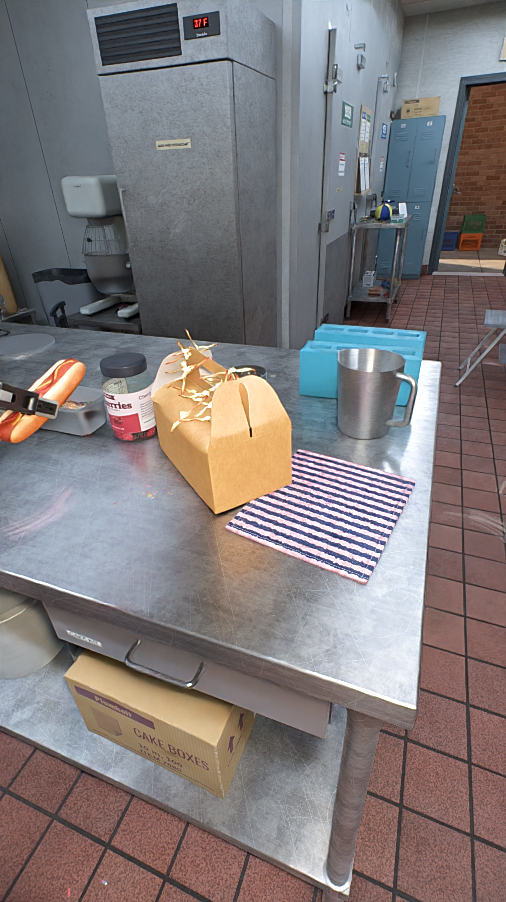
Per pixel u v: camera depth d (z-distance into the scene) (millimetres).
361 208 4652
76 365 579
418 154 5449
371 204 4905
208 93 1987
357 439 835
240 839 863
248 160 2238
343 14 2907
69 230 3324
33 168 3178
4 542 631
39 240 3464
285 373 1124
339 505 665
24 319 3938
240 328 2508
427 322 4456
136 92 2091
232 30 1894
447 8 4995
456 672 1374
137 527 647
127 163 2271
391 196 5763
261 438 640
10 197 3364
